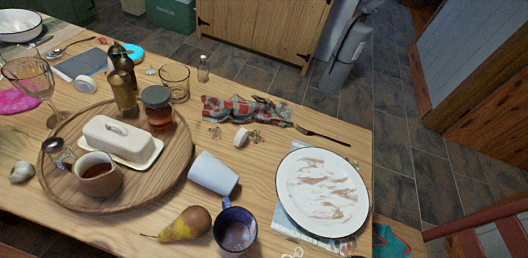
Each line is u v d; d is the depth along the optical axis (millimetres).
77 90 753
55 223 517
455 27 2174
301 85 2175
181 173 590
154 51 2125
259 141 745
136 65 871
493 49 1651
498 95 1687
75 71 790
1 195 535
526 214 1117
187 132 675
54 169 549
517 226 712
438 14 2563
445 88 1997
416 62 2616
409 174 1741
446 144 2010
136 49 874
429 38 2571
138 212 559
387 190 1621
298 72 2293
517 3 1604
